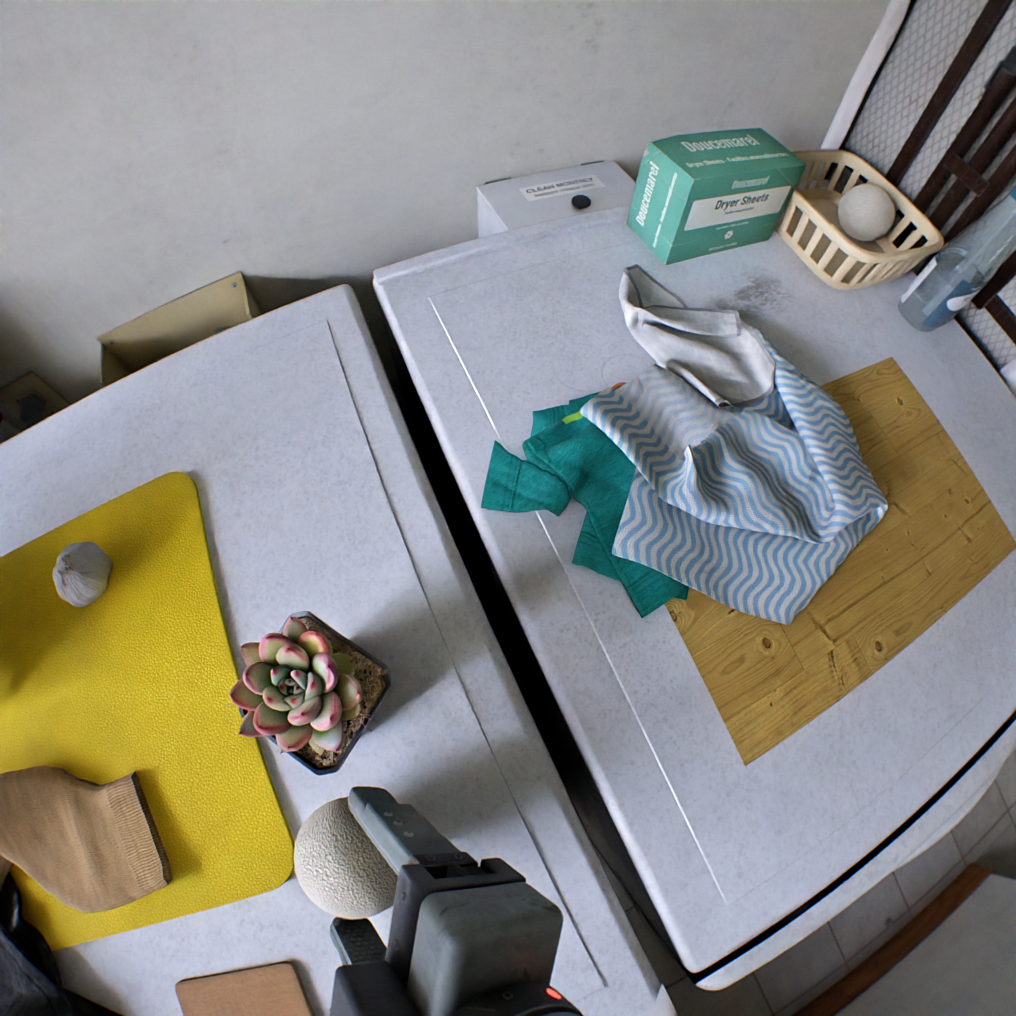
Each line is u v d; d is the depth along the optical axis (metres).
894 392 0.449
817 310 0.487
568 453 0.377
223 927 0.260
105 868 0.255
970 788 0.307
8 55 0.228
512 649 0.564
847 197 0.502
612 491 0.383
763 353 0.428
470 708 0.327
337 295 0.460
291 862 0.278
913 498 0.403
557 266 0.488
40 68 0.248
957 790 0.307
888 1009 0.782
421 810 0.301
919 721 0.330
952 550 0.385
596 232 0.513
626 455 0.377
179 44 0.290
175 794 0.288
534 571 0.371
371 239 0.576
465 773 0.311
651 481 0.376
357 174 0.487
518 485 0.393
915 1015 0.725
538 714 0.597
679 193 0.419
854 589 0.370
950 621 0.361
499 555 0.376
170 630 0.331
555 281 0.479
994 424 0.446
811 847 0.297
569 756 0.434
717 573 0.369
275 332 0.442
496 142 0.520
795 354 0.459
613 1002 0.254
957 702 0.335
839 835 0.300
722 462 0.390
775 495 0.376
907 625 0.358
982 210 0.416
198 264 0.487
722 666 0.346
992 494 0.411
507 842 0.295
